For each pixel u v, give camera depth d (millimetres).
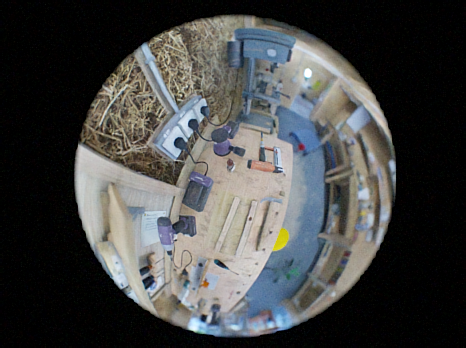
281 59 142
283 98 1797
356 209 373
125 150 112
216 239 382
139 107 101
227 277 309
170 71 100
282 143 566
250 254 369
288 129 1745
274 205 450
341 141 862
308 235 1076
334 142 1411
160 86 100
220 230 398
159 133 203
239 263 349
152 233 216
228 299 210
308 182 1378
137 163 167
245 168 509
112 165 58
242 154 472
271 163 483
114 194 53
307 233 1092
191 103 248
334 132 1057
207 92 364
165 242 178
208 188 426
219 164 516
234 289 263
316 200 1270
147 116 150
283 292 580
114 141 65
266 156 501
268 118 805
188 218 360
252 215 407
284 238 806
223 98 557
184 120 245
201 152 524
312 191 1326
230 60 230
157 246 231
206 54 131
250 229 400
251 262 350
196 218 428
